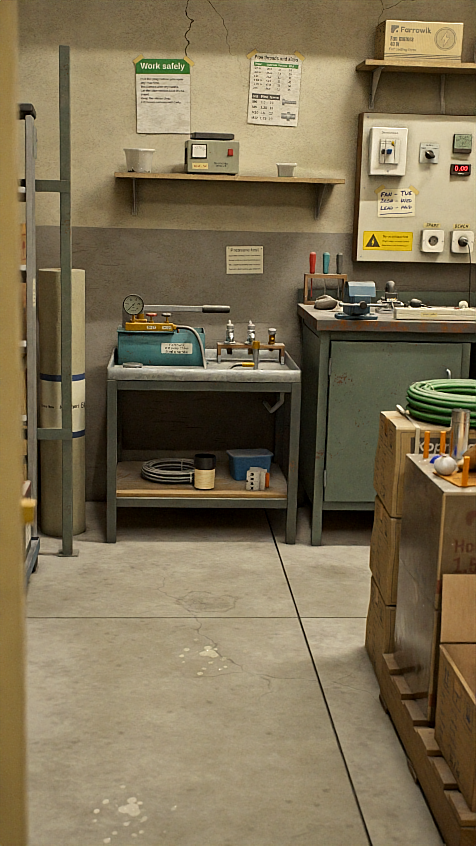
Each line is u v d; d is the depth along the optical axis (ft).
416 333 13.097
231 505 13.450
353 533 14.105
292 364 13.786
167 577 12.297
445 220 14.399
